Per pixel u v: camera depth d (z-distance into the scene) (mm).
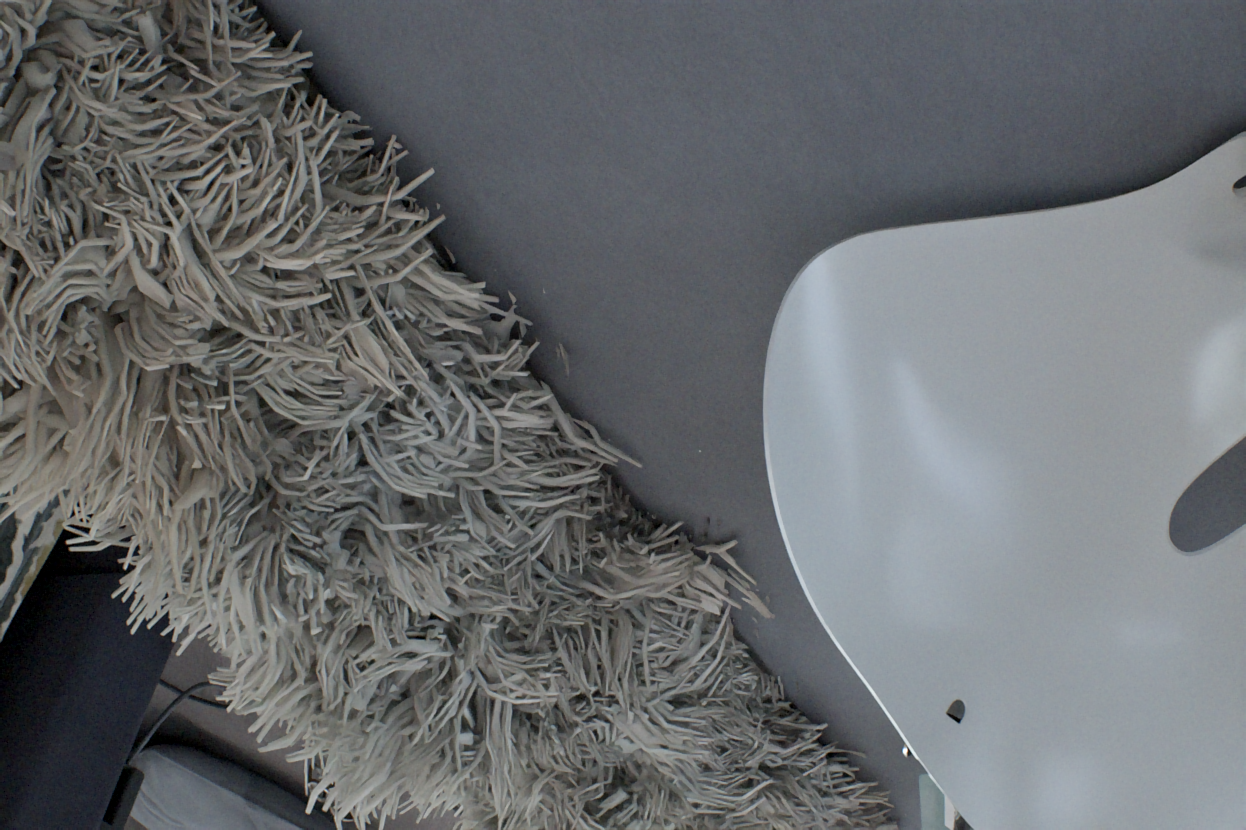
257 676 314
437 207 260
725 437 303
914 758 441
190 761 1331
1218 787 201
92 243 218
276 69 231
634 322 276
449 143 244
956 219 216
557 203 251
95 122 213
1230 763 201
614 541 332
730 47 208
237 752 1413
